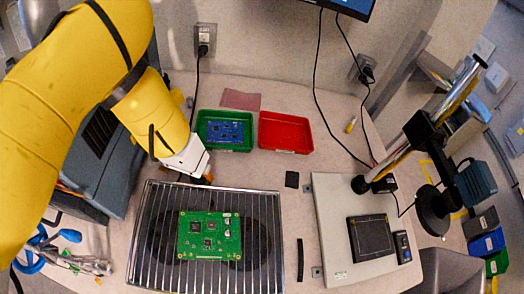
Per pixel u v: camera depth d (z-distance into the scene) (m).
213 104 0.578
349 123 0.627
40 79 0.056
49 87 0.061
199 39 0.536
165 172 0.414
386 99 0.675
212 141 0.486
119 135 0.297
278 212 0.318
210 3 0.480
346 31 0.550
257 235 0.316
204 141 0.484
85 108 0.094
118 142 0.291
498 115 1.220
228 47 0.610
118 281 0.245
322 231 0.375
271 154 0.501
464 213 1.546
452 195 0.187
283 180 0.459
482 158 1.478
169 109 0.205
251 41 0.595
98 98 0.105
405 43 0.534
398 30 0.514
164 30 0.535
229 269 0.272
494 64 1.128
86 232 0.280
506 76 0.972
